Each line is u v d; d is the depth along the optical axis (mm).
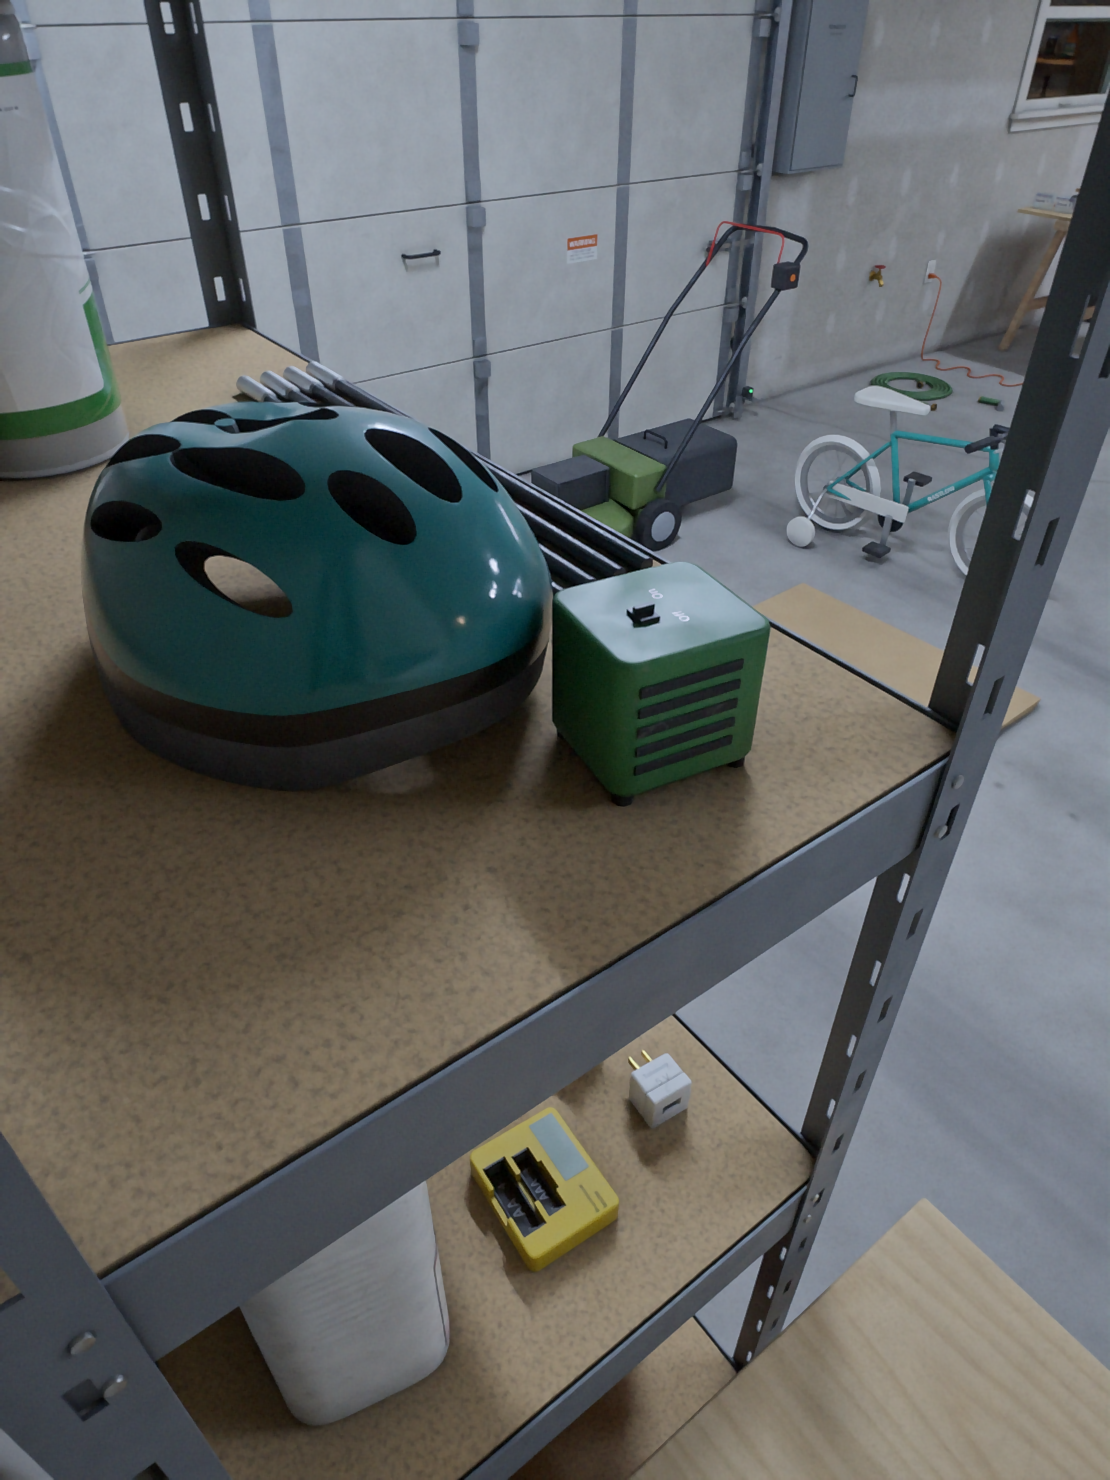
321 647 394
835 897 450
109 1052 328
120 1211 286
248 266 3096
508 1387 600
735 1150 724
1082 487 383
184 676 414
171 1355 613
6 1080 320
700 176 3974
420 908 380
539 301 3811
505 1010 343
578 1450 943
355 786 437
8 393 662
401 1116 317
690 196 3993
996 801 2541
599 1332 625
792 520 3641
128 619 422
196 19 858
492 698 427
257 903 382
